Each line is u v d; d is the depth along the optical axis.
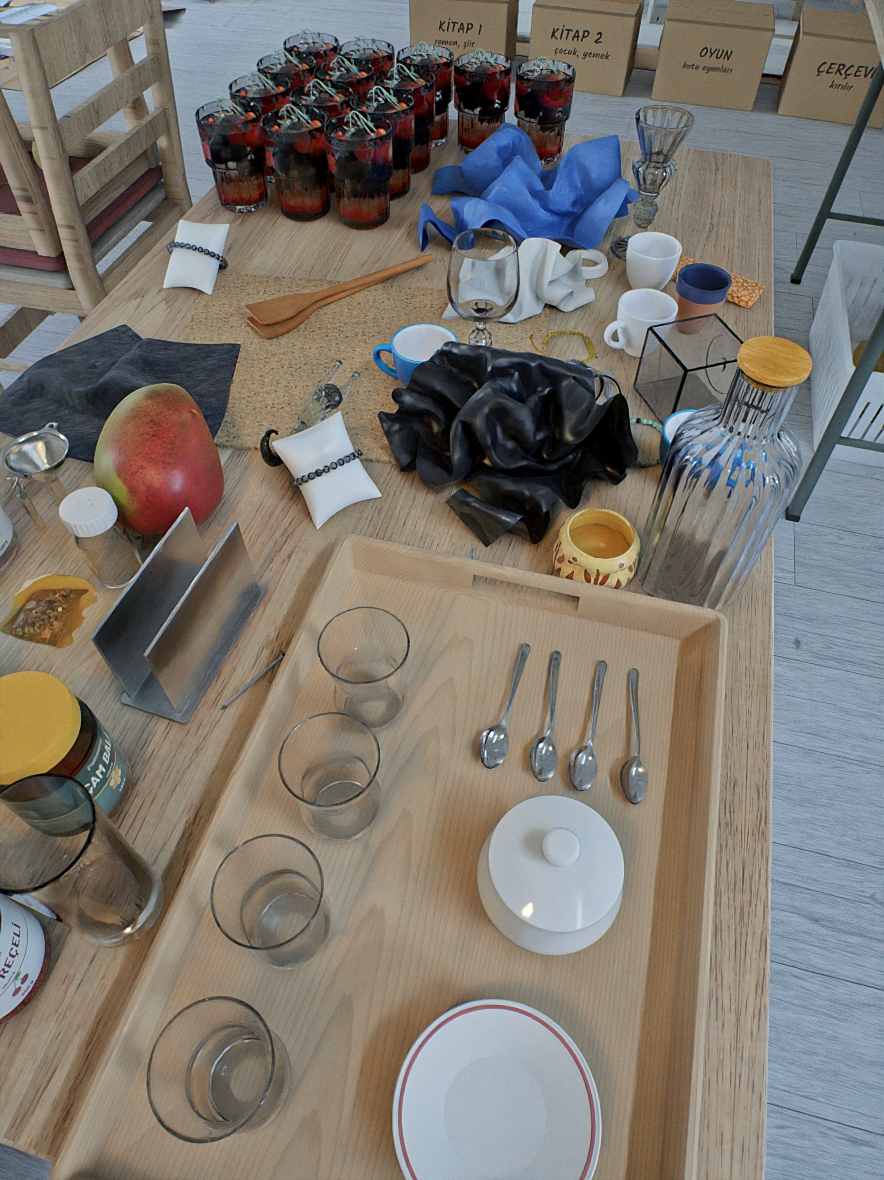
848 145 1.968
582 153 0.968
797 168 2.799
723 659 0.564
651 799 0.539
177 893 0.461
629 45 3.031
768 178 1.132
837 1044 1.096
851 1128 1.034
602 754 0.560
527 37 3.537
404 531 0.698
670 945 0.480
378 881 0.504
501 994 0.463
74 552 0.681
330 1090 0.432
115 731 0.575
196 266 0.908
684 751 0.562
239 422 0.782
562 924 0.423
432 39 3.200
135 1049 0.430
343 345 0.862
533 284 0.901
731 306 0.923
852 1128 1.034
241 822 0.524
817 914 1.207
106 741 0.504
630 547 0.618
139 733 0.574
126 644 0.560
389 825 0.527
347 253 0.990
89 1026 0.455
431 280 0.952
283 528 0.700
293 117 0.994
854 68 2.896
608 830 0.456
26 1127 0.424
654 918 0.490
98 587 0.657
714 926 0.493
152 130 1.550
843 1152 1.017
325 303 0.904
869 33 2.860
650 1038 0.449
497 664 0.606
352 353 0.853
